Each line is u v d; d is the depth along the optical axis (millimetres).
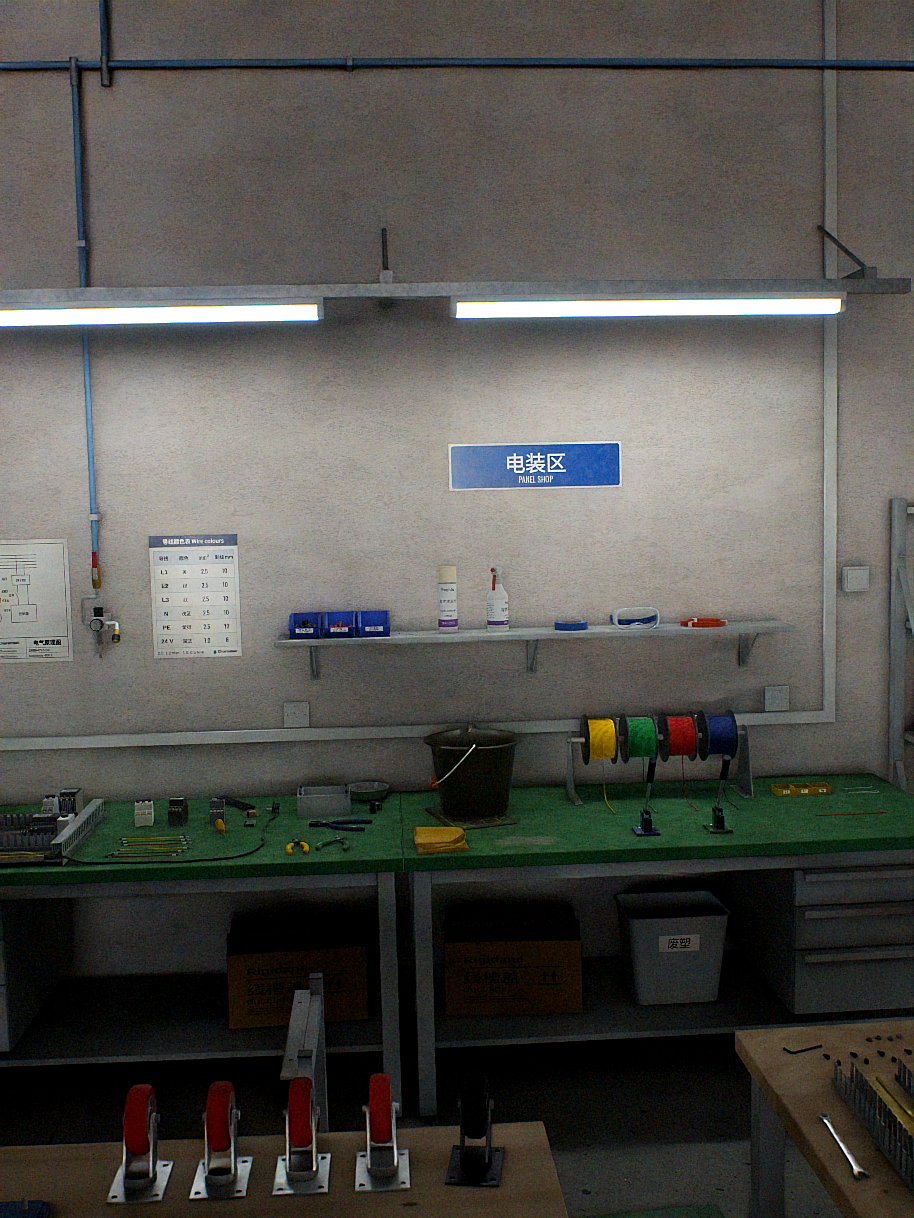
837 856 3492
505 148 4016
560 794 4071
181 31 3918
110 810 3987
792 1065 2082
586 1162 3231
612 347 4098
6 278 3956
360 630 3957
